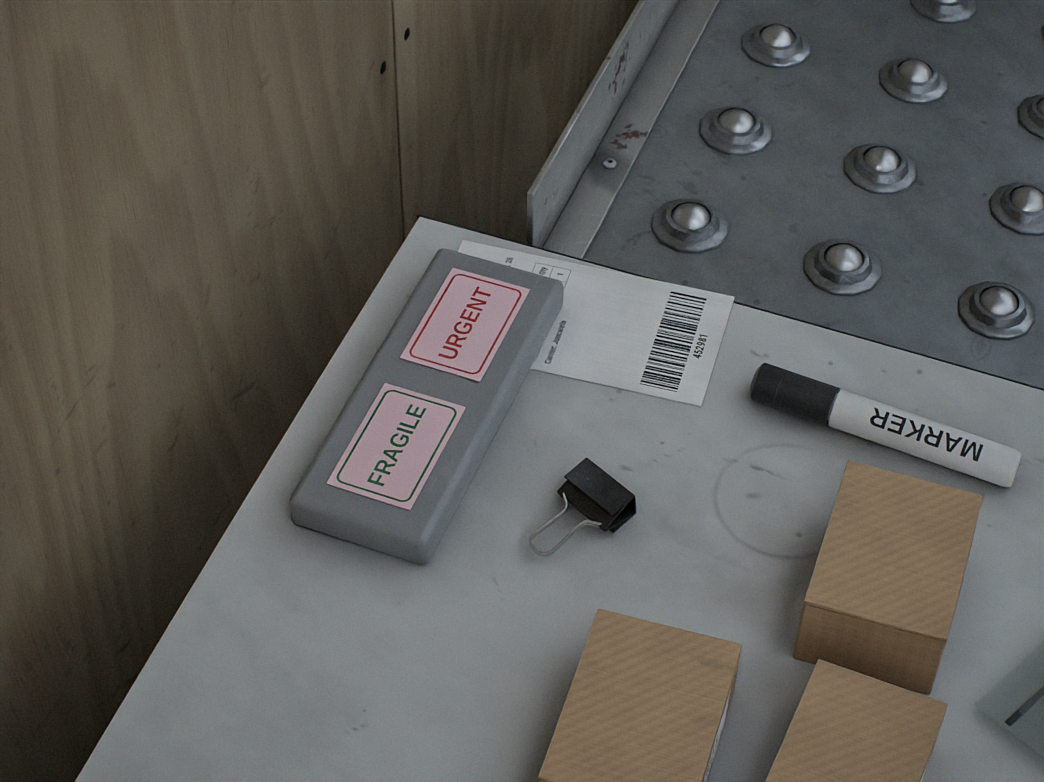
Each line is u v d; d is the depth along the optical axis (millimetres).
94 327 922
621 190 1133
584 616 896
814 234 1110
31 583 929
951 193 1135
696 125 1173
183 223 985
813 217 1120
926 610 844
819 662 838
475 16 1334
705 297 1033
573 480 929
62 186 852
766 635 889
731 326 1020
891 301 1075
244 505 938
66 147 846
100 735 1059
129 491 1012
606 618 853
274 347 1153
